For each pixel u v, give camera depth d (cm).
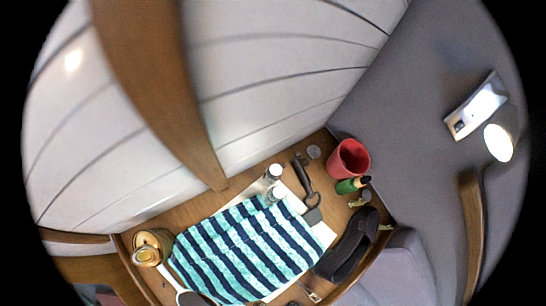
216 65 8.7
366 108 30.2
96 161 6.0
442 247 14.9
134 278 11.3
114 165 8.0
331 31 11.0
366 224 28.1
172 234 23.4
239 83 11.6
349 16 9.7
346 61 18.1
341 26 10.8
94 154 5.4
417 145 21.9
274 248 27.0
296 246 27.1
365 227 27.4
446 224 15.4
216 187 26.9
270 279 21.2
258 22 7.3
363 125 33.1
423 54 13.0
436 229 18.4
